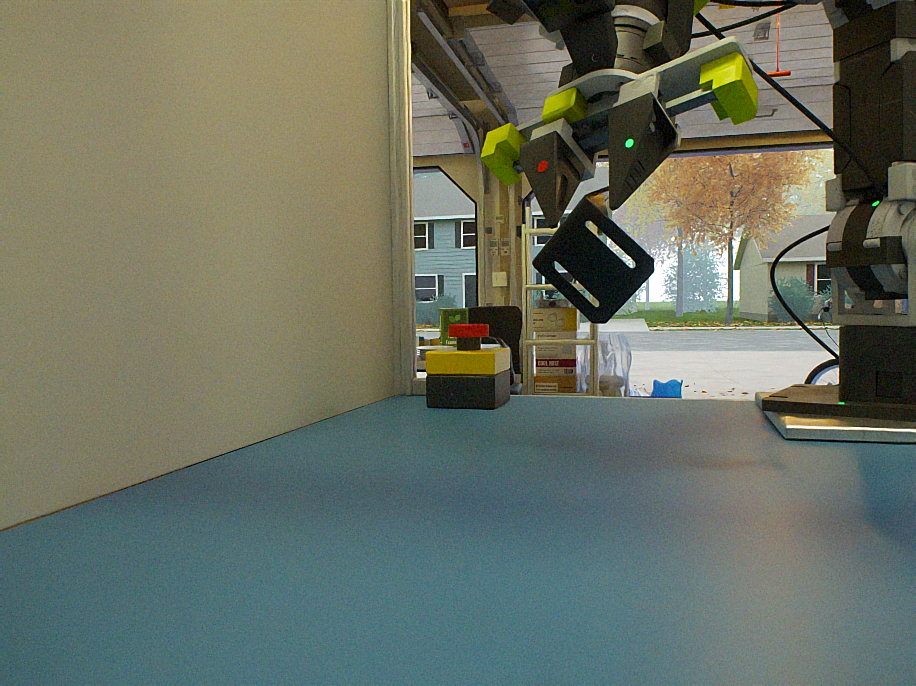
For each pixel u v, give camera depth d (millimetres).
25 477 340
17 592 256
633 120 385
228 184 496
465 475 420
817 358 11805
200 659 205
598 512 342
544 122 460
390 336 781
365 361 718
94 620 232
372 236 734
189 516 346
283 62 566
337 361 658
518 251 5676
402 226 777
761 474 410
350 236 684
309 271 607
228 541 309
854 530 309
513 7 448
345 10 673
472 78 4116
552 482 400
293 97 581
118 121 398
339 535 314
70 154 366
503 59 4010
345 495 380
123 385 402
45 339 351
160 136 430
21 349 338
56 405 358
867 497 359
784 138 5170
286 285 571
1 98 328
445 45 3580
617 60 425
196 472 438
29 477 343
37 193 347
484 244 5612
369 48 727
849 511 337
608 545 296
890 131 526
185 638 219
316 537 312
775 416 553
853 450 470
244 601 246
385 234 767
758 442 501
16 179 336
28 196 342
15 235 335
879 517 327
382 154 759
